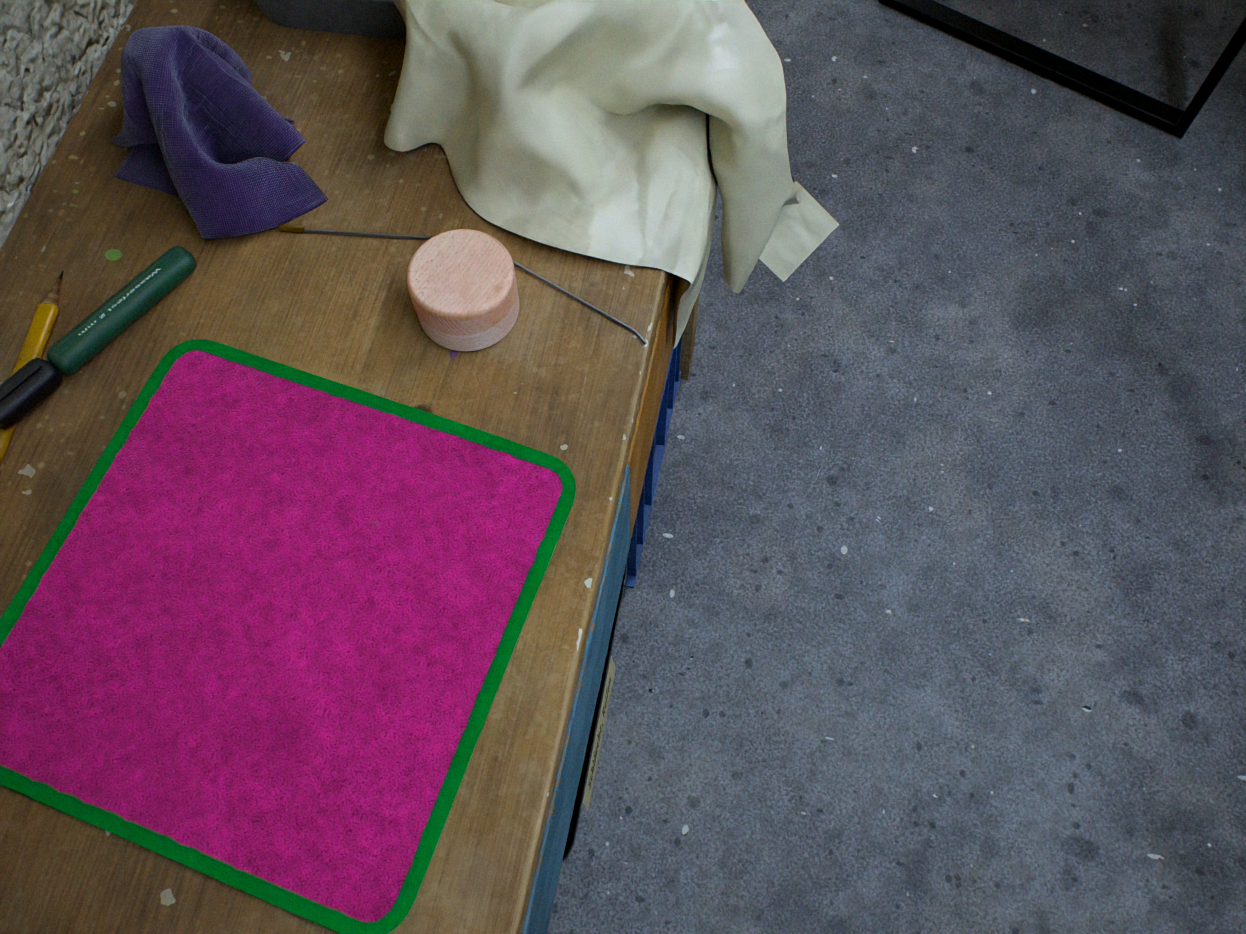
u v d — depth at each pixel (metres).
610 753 1.361
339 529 0.525
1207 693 1.377
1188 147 1.757
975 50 1.858
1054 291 1.643
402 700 0.488
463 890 0.455
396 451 0.541
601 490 0.533
